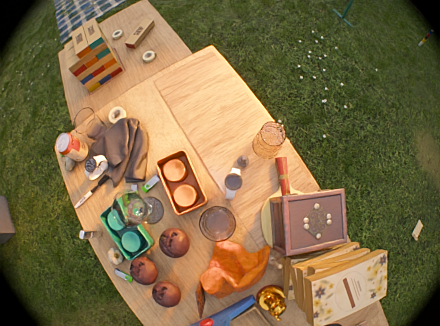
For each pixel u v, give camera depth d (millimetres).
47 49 1480
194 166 619
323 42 1420
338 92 1341
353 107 1308
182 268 558
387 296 1029
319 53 1414
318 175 1221
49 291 1022
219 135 635
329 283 323
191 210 575
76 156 568
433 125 1317
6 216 1062
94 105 859
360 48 1437
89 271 1084
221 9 1505
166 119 649
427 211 1156
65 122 1294
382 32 1527
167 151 628
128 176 602
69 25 1533
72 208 1146
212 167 616
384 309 1005
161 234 526
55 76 1391
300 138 1238
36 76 1407
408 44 1530
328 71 1379
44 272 1055
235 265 554
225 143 630
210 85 670
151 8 994
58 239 1119
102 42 679
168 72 685
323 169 1229
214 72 681
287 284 484
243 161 584
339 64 1387
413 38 1572
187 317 524
